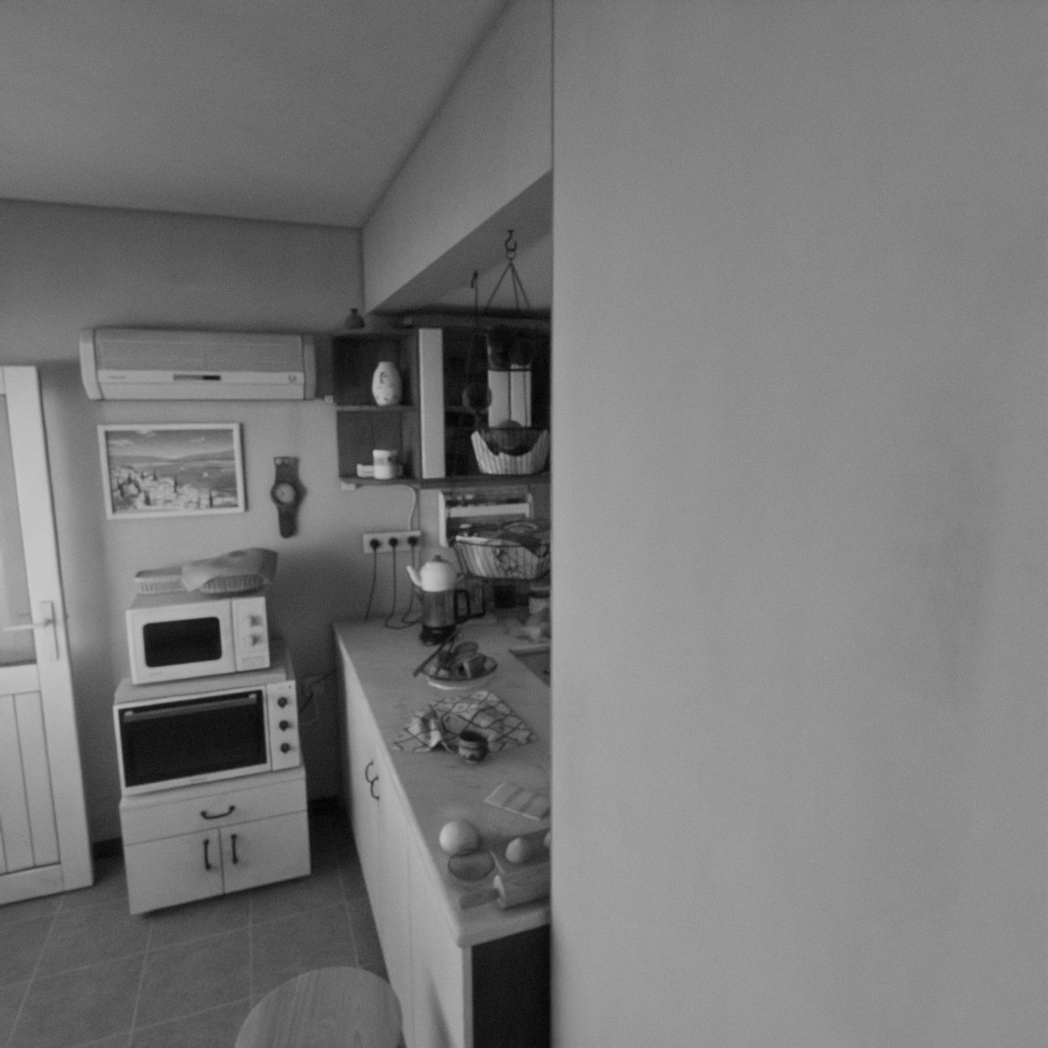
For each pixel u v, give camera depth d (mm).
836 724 628
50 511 2511
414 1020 1797
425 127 1886
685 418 816
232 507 2906
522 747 1962
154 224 2672
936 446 520
